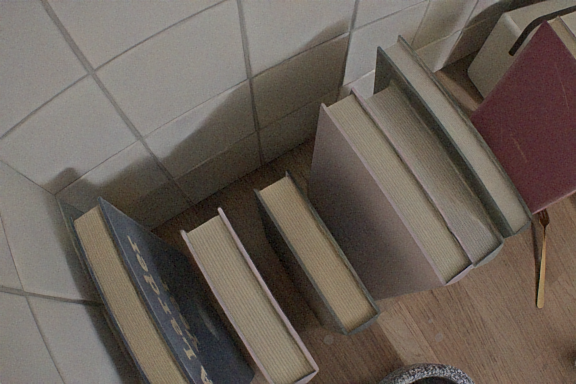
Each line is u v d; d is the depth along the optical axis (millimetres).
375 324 478
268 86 364
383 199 278
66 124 245
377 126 288
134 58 235
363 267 436
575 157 363
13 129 213
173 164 391
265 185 527
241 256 288
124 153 322
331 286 297
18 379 132
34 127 225
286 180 320
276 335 272
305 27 310
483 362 459
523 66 385
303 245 305
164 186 421
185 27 238
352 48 383
